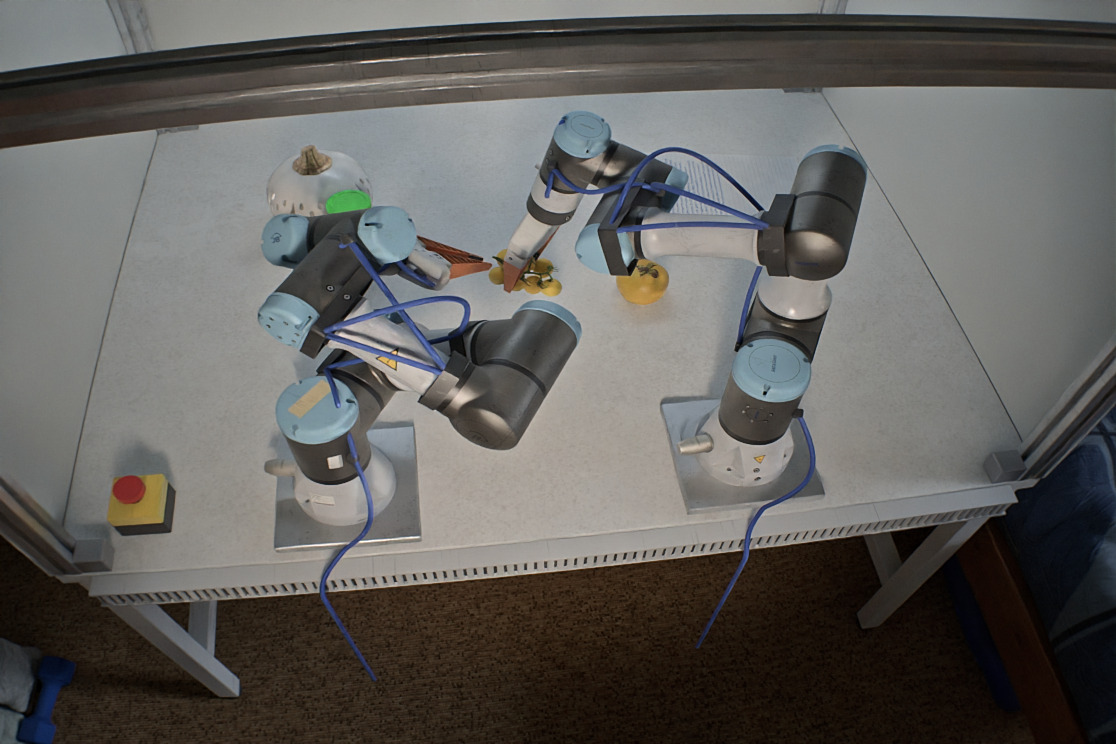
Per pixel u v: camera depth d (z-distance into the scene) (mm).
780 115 1712
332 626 1737
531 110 1699
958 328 1358
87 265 1271
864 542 1882
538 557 1099
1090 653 1218
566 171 1023
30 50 1094
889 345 1331
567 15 1595
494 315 1353
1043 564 1331
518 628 1747
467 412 846
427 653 1708
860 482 1174
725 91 1760
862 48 542
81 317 1236
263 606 1759
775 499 1137
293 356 1294
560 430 1220
